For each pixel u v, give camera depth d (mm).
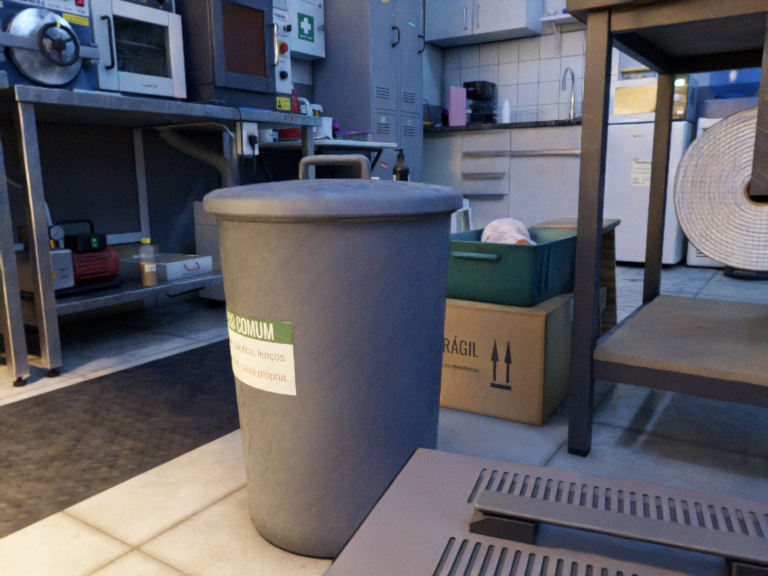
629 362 1226
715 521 457
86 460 1306
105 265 2073
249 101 2541
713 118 3548
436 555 417
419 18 3707
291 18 3202
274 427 940
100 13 2078
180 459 1313
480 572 401
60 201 2435
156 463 1292
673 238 3597
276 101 2668
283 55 2678
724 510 472
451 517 463
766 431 1422
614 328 1509
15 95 1665
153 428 1466
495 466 541
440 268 962
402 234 879
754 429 1434
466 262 1530
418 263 910
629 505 477
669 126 1712
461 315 1514
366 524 455
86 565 964
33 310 1842
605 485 507
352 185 890
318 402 906
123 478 1231
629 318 1608
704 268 3708
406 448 966
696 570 400
